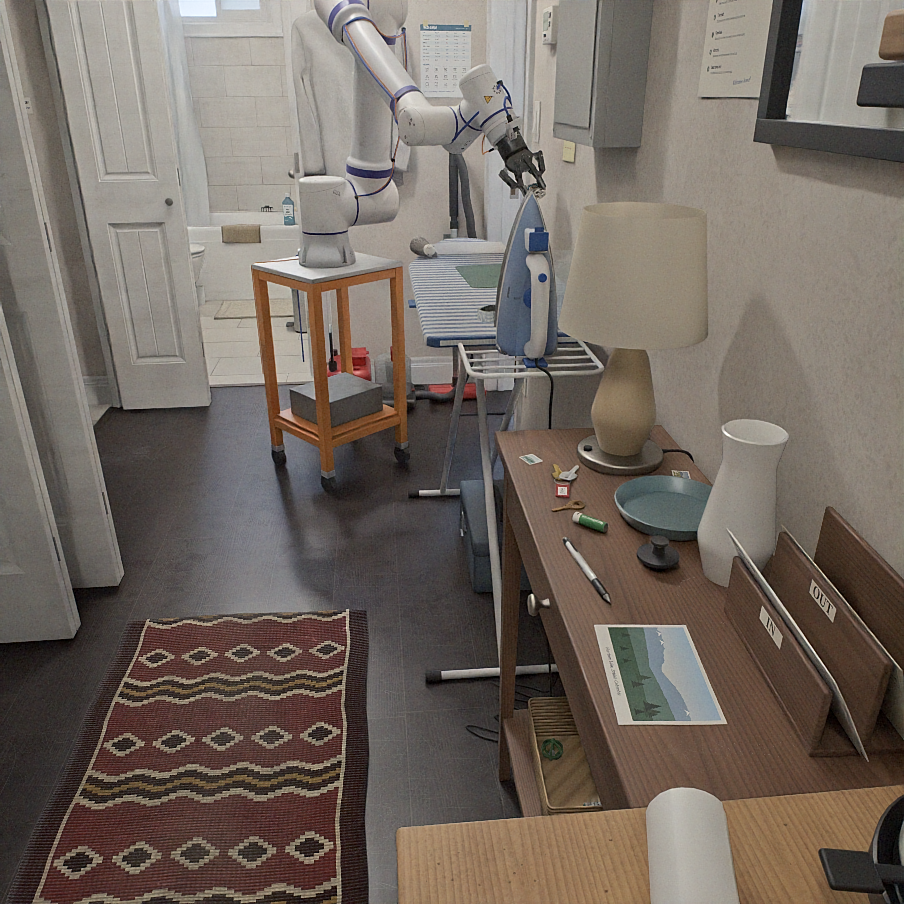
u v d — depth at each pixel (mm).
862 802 532
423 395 3647
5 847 1526
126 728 1803
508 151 2111
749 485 877
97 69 2997
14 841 1539
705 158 1205
